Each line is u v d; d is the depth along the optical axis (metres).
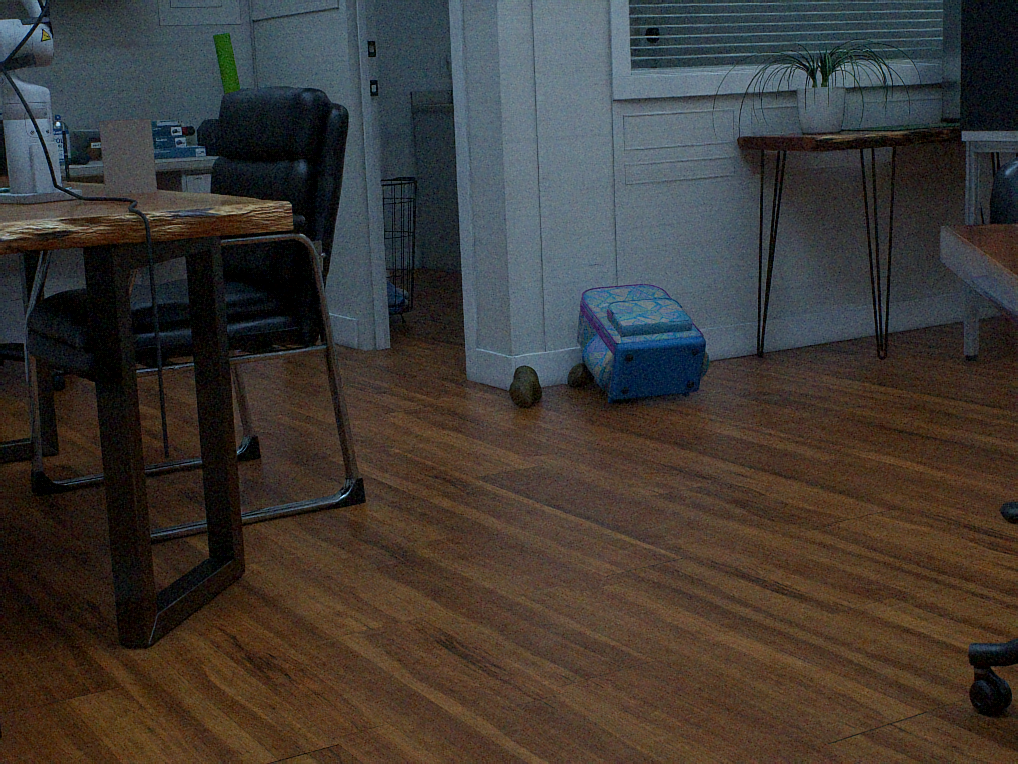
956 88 5.580
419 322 6.552
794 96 5.412
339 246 5.979
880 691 2.453
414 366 5.515
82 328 3.432
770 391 4.812
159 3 6.226
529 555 3.241
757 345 5.372
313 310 3.645
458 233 8.152
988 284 1.560
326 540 3.414
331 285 6.089
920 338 5.639
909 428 4.237
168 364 3.442
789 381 4.955
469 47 4.950
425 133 8.317
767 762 2.217
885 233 5.716
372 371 5.452
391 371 5.436
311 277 3.586
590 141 5.011
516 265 4.934
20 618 2.982
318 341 6.164
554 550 3.268
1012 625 2.716
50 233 2.570
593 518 3.496
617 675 2.566
